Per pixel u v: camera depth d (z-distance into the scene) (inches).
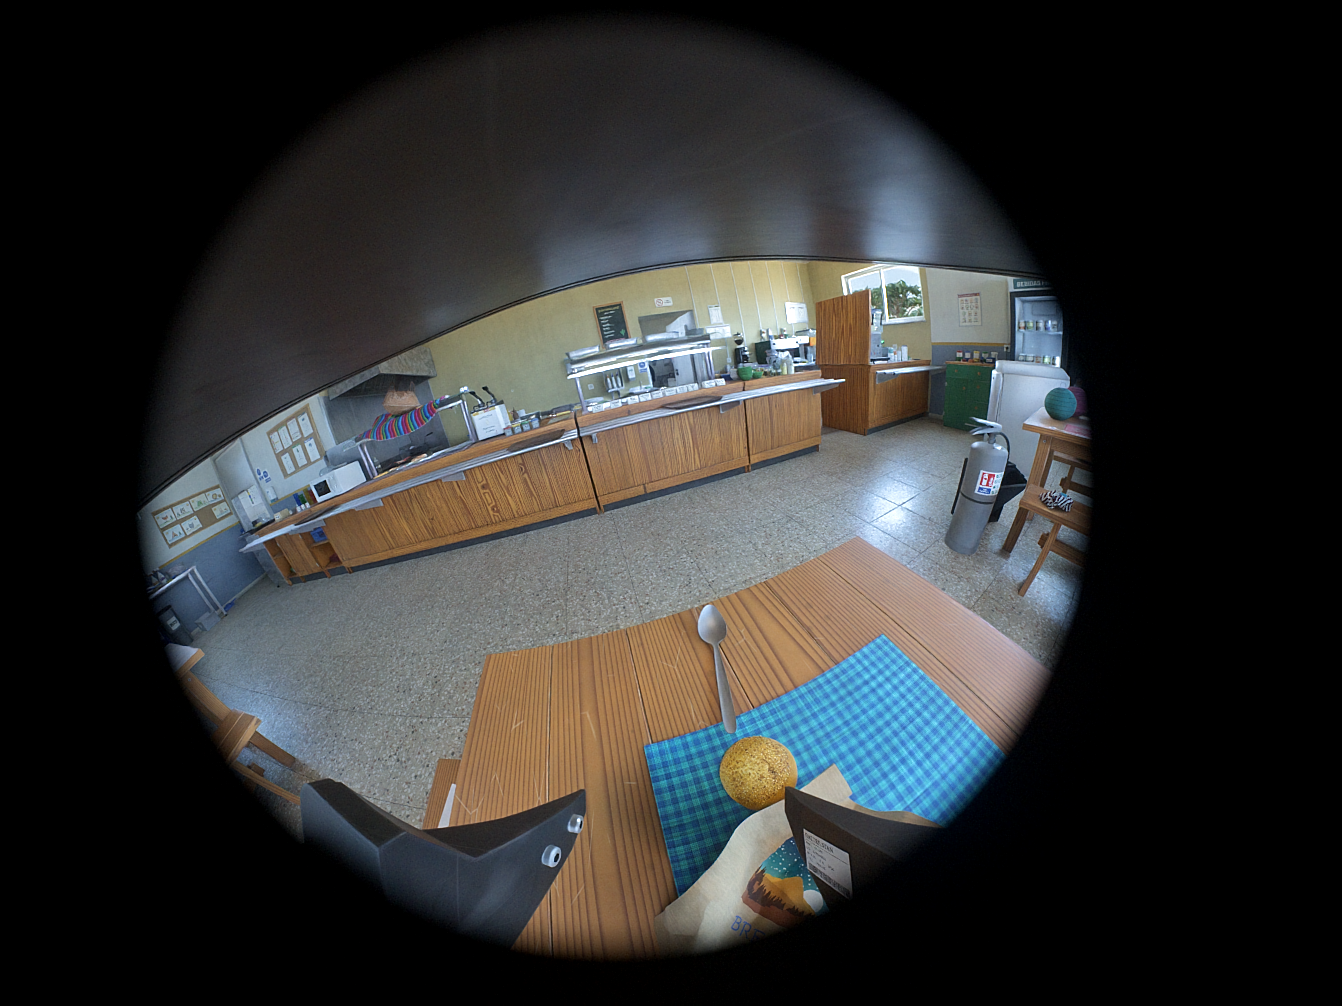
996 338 52.00
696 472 94.08
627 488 93.00
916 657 7.52
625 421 72.21
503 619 55.81
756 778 5.71
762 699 9.39
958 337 71.46
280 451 88.17
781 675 10.12
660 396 83.96
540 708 11.36
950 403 80.34
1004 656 4.55
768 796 5.12
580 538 83.38
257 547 71.29
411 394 86.35
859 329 87.36
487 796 7.04
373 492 77.35
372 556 87.45
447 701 36.31
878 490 63.15
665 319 329.56
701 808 5.91
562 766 8.42
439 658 46.12
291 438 87.87
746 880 3.03
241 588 84.43
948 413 82.83
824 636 11.02
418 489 82.37
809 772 5.78
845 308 91.19
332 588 79.87
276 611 66.02
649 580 59.15
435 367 148.10
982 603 22.24
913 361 90.36
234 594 78.17
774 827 4.20
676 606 50.11
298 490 97.48
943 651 6.89
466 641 50.40
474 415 86.70
